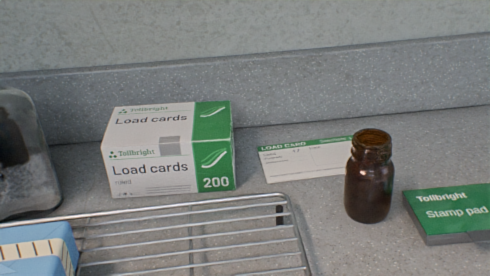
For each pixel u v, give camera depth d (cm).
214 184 59.1
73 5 62.1
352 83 68.9
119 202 59.0
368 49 66.6
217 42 66.2
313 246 51.7
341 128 69.8
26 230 45.0
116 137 57.3
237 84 67.3
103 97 66.5
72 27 63.5
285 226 50.3
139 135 57.4
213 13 64.1
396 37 68.3
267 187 59.9
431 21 67.6
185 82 66.5
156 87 66.5
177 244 52.9
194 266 46.7
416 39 67.9
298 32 66.5
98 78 65.1
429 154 63.9
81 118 67.8
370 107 71.2
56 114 67.2
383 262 49.6
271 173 61.7
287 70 67.0
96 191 60.9
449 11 67.1
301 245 48.0
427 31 68.3
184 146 56.2
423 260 49.7
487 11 67.7
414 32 68.1
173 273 49.7
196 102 63.2
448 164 62.0
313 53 66.2
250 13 64.6
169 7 63.3
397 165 62.3
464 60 68.8
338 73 67.9
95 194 60.4
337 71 67.8
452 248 50.8
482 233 50.0
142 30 64.4
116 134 57.8
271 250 51.5
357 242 51.9
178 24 64.5
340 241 52.1
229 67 66.0
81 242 53.9
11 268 41.4
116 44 65.1
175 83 66.4
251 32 65.9
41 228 45.1
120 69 64.8
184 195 59.4
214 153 56.9
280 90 68.4
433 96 71.2
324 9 65.3
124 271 50.2
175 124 59.1
